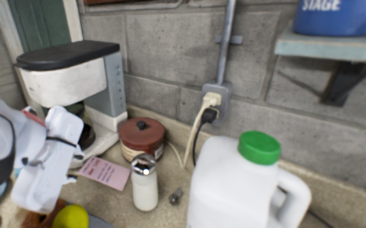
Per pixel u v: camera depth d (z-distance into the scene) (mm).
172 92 567
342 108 332
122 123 634
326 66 325
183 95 545
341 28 220
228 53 423
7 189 501
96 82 501
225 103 418
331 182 367
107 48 502
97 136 617
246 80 419
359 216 358
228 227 239
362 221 357
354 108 322
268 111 412
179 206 427
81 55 445
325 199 385
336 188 365
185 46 485
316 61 331
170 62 533
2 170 208
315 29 236
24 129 300
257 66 395
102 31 674
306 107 365
